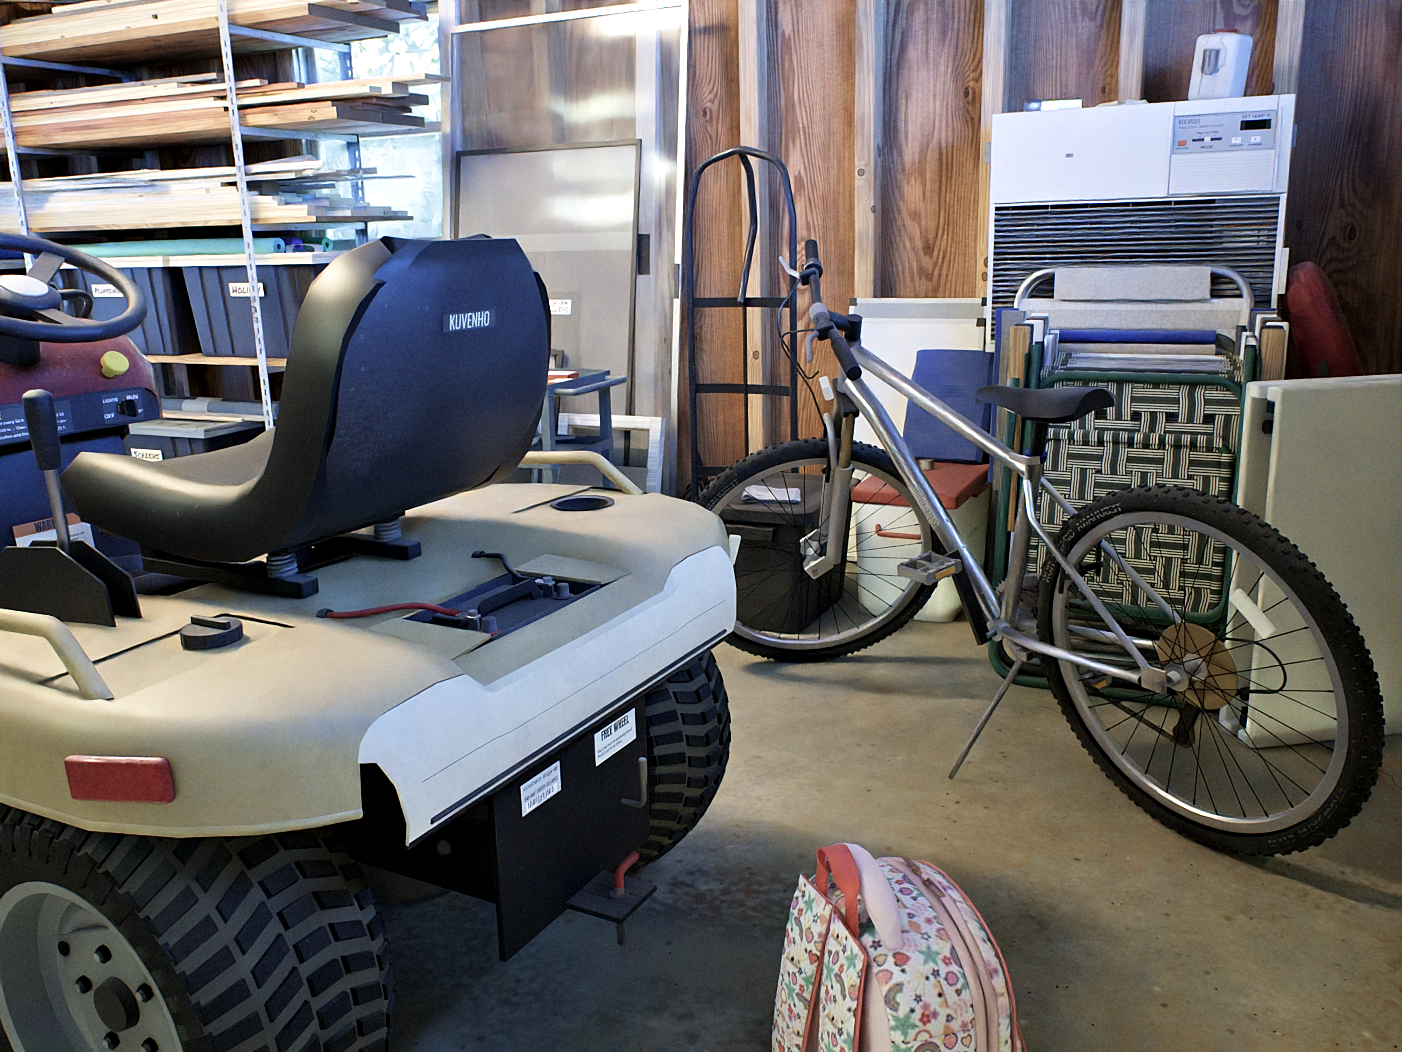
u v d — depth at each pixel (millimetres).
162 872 1163
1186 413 2728
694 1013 1701
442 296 1404
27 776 1154
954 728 2634
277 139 4787
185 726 1099
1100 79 3594
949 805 2286
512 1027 1682
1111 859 2077
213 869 1180
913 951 1161
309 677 1194
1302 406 2319
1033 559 2864
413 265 1347
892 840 2163
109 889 1155
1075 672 2279
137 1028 1307
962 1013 1141
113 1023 1301
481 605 1474
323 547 1792
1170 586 2736
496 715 1297
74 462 1558
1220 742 2525
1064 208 3465
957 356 3690
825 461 2718
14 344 1879
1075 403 2020
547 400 3508
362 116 4145
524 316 1553
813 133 4016
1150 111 3224
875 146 3860
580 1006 1724
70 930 1333
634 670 1538
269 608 1515
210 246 4544
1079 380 2824
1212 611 2675
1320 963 1772
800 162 4058
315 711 1138
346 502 1420
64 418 1929
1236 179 3165
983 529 3578
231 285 4471
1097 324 3299
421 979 1797
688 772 1876
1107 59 3574
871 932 1182
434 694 1232
